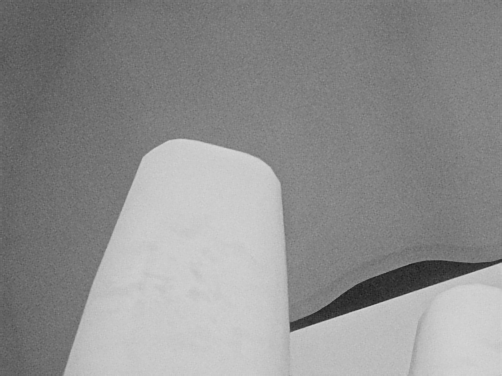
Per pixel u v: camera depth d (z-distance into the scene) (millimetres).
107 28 418
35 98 439
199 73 438
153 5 418
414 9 438
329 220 505
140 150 451
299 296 513
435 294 506
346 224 511
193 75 438
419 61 454
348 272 525
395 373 465
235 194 61
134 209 59
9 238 468
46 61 430
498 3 450
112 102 438
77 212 473
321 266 512
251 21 440
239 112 453
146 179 60
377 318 502
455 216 504
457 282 509
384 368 470
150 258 56
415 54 452
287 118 469
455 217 504
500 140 481
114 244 58
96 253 487
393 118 481
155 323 53
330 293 522
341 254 518
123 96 436
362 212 510
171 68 434
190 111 446
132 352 51
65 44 424
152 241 56
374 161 495
